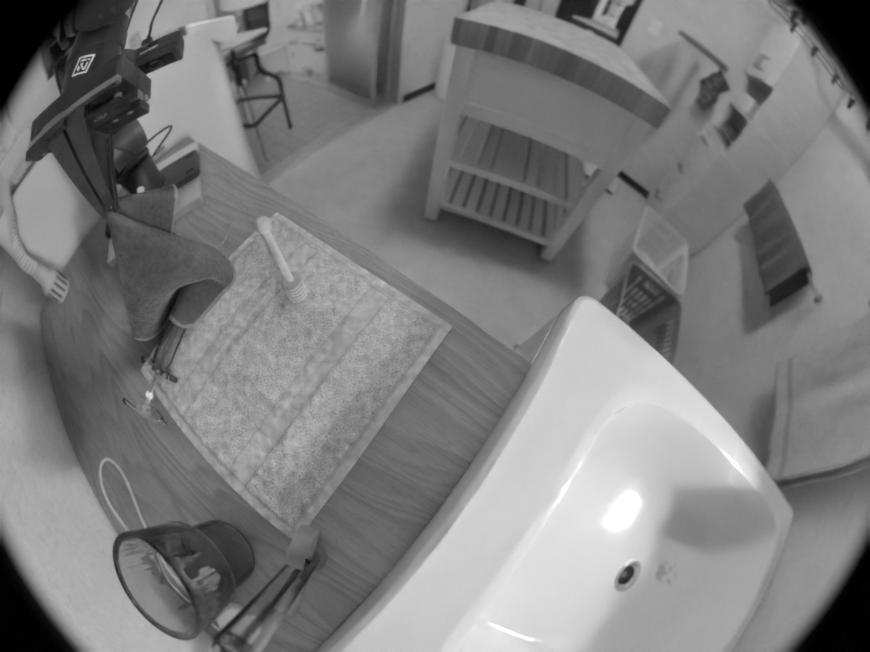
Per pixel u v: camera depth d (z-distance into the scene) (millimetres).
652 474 346
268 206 315
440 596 165
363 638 141
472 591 169
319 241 301
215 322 253
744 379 603
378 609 155
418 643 145
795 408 314
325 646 144
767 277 558
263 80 1805
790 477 240
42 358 173
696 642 163
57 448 130
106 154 107
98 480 159
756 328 628
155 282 184
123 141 173
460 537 186
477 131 1123
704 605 226
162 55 109
